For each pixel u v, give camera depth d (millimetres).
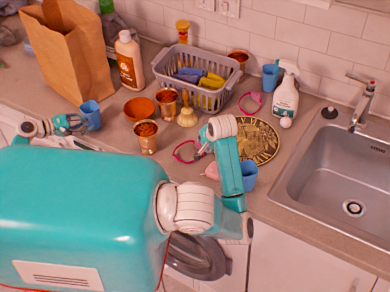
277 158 1718
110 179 1086
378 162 1819
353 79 1683
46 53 1844
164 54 1916
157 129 1682
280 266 1754
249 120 1839
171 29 2105
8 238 1036
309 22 1727
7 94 2000
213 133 1352
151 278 1123
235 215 1291
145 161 1126
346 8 1623
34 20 1737
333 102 1896
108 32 1961
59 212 1033
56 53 1773
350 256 1461
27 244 1040
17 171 1113
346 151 1863
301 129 1807
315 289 1731
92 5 2274
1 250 1073
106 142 1802
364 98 1648
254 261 1832
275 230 1615
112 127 1853
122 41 1831
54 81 1947
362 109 1625
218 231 1148
